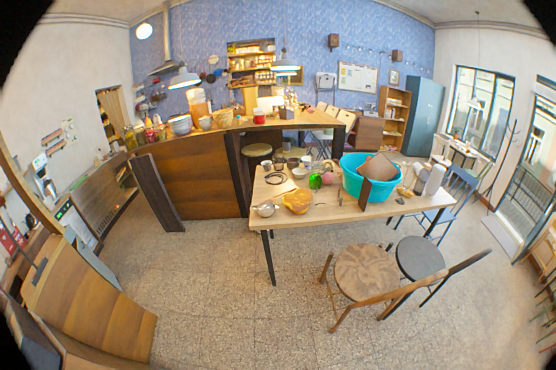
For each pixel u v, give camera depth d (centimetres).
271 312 107.0
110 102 172.7
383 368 65.1
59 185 87.0
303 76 267.0
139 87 213.7
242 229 174.0
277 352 83.2
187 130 132.3
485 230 141.5
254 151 155.7
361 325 94.1
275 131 186.9
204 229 173.4
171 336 82.0
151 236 161.1
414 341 74.3
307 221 76.8
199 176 151.6
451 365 45.9
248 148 163.2
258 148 161.7
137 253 139.4
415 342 73.4
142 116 262.7
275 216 79.9
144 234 162.7
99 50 89.3
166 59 194.3
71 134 97.9
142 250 143.6
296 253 149.7
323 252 149.4
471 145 214.1
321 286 122.9
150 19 133.9
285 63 131.8
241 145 169.8
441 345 63.2
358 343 83.8
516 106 73.9
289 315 105.1
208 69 239.2
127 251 139.3
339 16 190.3
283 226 77.0
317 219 77.6
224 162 146.3
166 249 148.4
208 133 127.6
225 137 132.0
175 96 257.4
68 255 32.8
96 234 125.7
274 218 78.8
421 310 92.3
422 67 241.7
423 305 95.1
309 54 242.6
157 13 130.1
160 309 97.6
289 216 79.7
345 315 73.0
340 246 153.7
